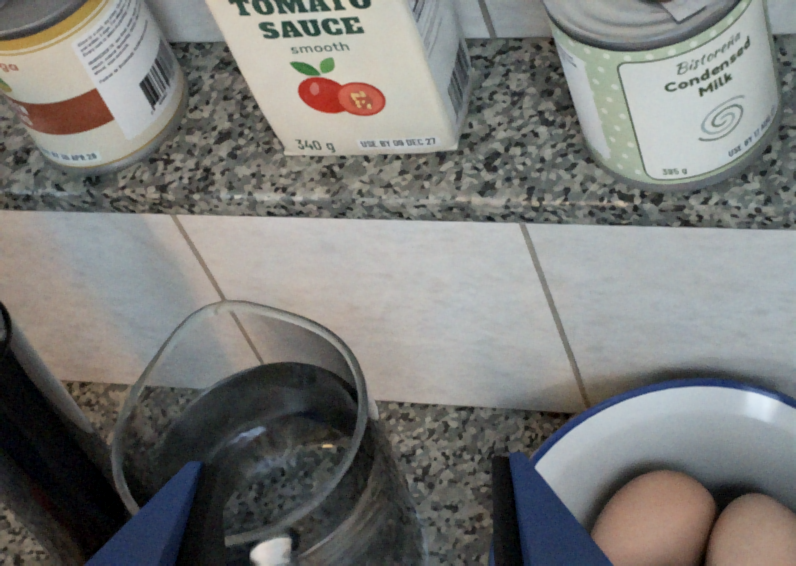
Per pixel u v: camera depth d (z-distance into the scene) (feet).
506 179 2.187
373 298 2.468
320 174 2.278
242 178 2.312
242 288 2.531
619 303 2.333
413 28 2.073
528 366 2.516
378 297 2.463
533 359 2.497
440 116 2.183
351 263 2.410
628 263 2.256
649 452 2.380
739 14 1.930
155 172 2.363
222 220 2.400
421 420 2.663
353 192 2.245
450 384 2.609
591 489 2.375
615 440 2.368
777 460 2.321
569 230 2.229
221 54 2.462
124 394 2.851
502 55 2.312
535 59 2.292
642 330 2.372
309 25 2.089
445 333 2.498
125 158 2.372
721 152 2.056
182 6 2.430
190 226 2.432
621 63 1.942
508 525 0.617
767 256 2.174
